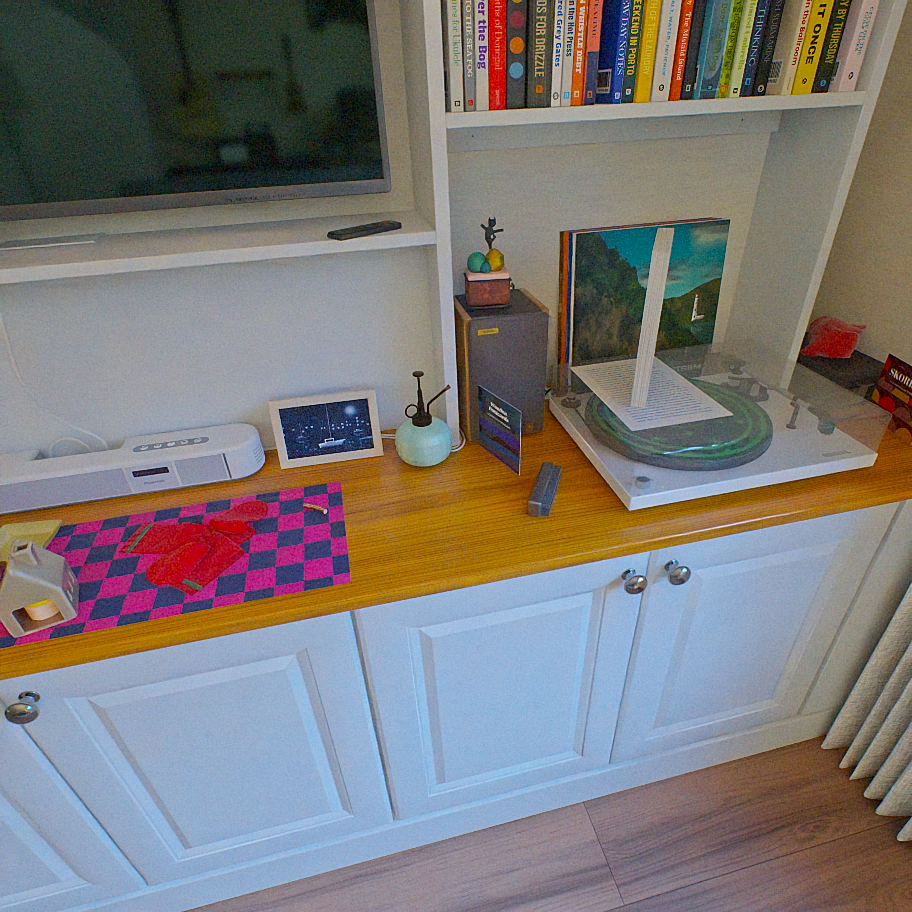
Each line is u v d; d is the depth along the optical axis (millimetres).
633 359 1047
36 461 909
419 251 926
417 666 863
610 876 1096
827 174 951
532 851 1137
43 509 915
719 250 1110
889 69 995
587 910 1052
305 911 1068
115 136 749
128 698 759
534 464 970
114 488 913
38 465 899
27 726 740
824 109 937
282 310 926
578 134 964
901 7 808
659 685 1045
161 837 941
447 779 1046
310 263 898
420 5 698
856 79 860
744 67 816
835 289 1172
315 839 1051
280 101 769
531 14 723
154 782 860
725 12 772
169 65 723
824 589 1005
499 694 942
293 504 899
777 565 928
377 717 905
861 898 1052
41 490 888
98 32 692
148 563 797
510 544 803
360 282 931
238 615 712
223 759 868
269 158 801
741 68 815
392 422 1082
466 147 935
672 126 992
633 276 1094
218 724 824
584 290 1084
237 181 807
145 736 802
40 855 893
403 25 823
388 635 805
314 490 929
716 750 1226
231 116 766
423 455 938
